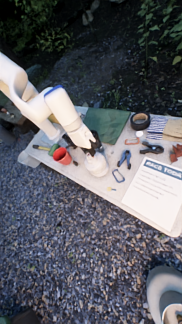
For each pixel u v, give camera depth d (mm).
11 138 2615
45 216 1539
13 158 2398
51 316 1063
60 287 1135
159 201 537
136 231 1114
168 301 598
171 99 1630
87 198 1439
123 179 645
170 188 544
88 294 1042
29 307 1138
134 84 2050
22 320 1006
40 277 1243
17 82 418
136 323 873
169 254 965
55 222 1453
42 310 1111
